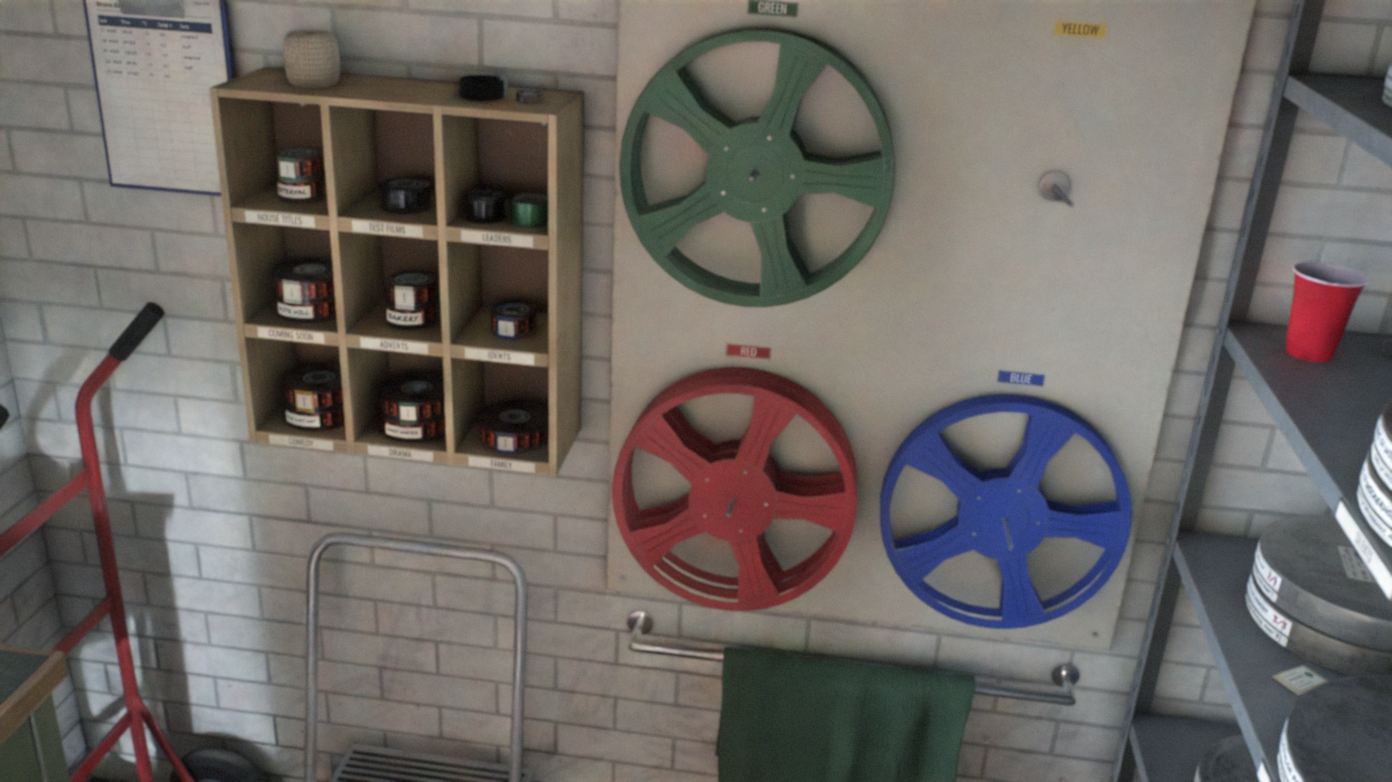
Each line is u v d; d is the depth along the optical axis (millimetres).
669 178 1850
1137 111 1719
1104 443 1912
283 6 1845
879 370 1928
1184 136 1724
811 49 1655
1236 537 1962
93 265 2067
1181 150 1732
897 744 2124
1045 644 2110
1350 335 1790
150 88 1894
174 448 2194
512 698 2093
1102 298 1833
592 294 1964
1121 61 1695
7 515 2202
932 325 1886
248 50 1880
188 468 2207
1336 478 1377
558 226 1757
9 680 1446
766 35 1657
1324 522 1821
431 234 1777
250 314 1899
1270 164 1731
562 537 2157
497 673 2298
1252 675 1636
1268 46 1681
